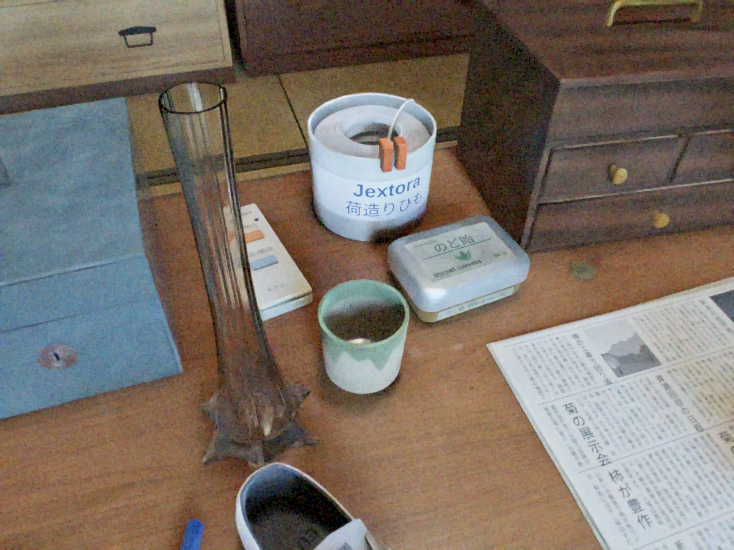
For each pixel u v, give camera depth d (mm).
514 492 452
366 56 1870
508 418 499
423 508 442
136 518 431
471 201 712
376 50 1866
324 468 464
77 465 459
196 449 472
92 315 446
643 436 484
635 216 640
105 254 422
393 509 441
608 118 544
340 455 472
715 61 537
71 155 512
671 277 626
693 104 554
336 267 626
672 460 468
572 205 607
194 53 1686
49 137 532
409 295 565
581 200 607
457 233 597
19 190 475
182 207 693
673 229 675
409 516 437
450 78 1829
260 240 623
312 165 633
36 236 435
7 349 440
